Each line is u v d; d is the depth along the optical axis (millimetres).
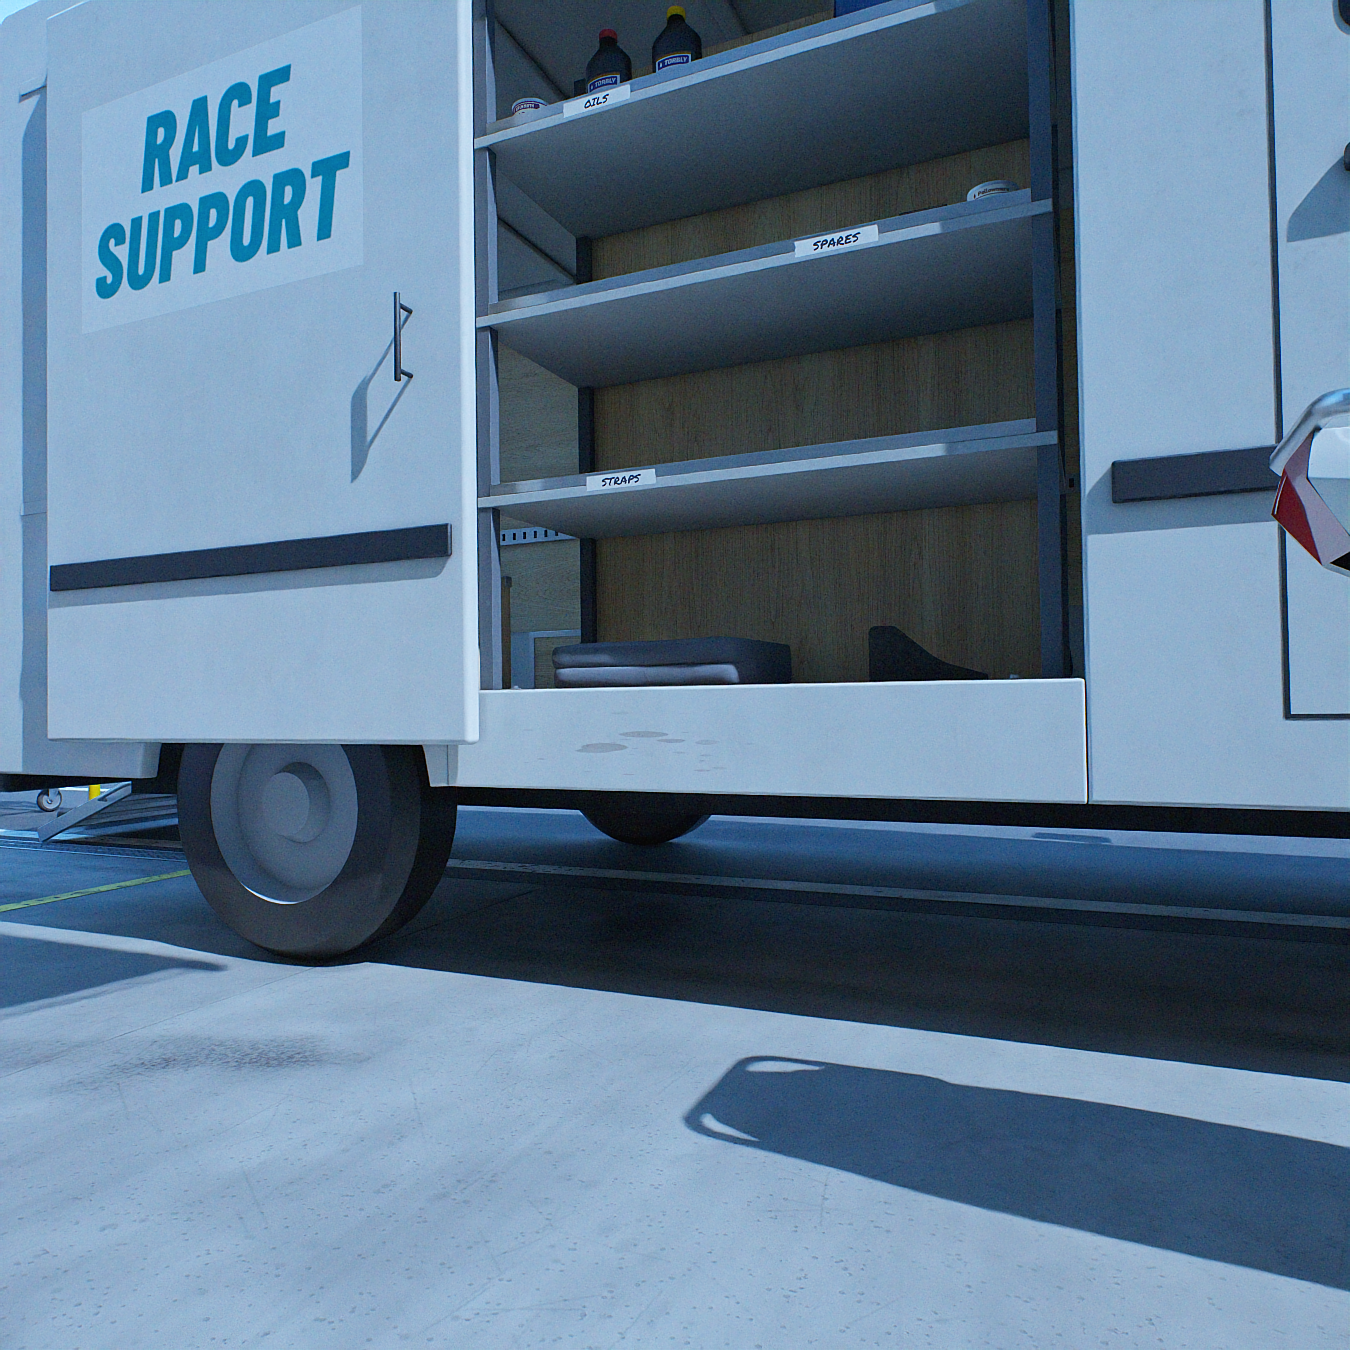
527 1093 1310
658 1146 1149
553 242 3533
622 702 1643
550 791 2103
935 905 2447
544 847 3514
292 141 1890
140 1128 1218
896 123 1794
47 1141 1186
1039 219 1443
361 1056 1456
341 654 1823
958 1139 1156
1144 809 1631
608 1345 796
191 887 2836
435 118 1750
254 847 2086
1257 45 1275
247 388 1931
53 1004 1734
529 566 3882
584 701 1673
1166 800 1306
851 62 1619
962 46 1584
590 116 1759
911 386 1931
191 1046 1510
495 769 1745
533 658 3642
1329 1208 990
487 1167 1103
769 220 2057
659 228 2162
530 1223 983
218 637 1954
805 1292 863
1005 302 1766
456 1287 878
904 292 1715
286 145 1896
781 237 2046
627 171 1943
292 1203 1030
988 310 1801
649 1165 1102
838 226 1996
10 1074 1409
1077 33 1364
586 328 1860
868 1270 894
